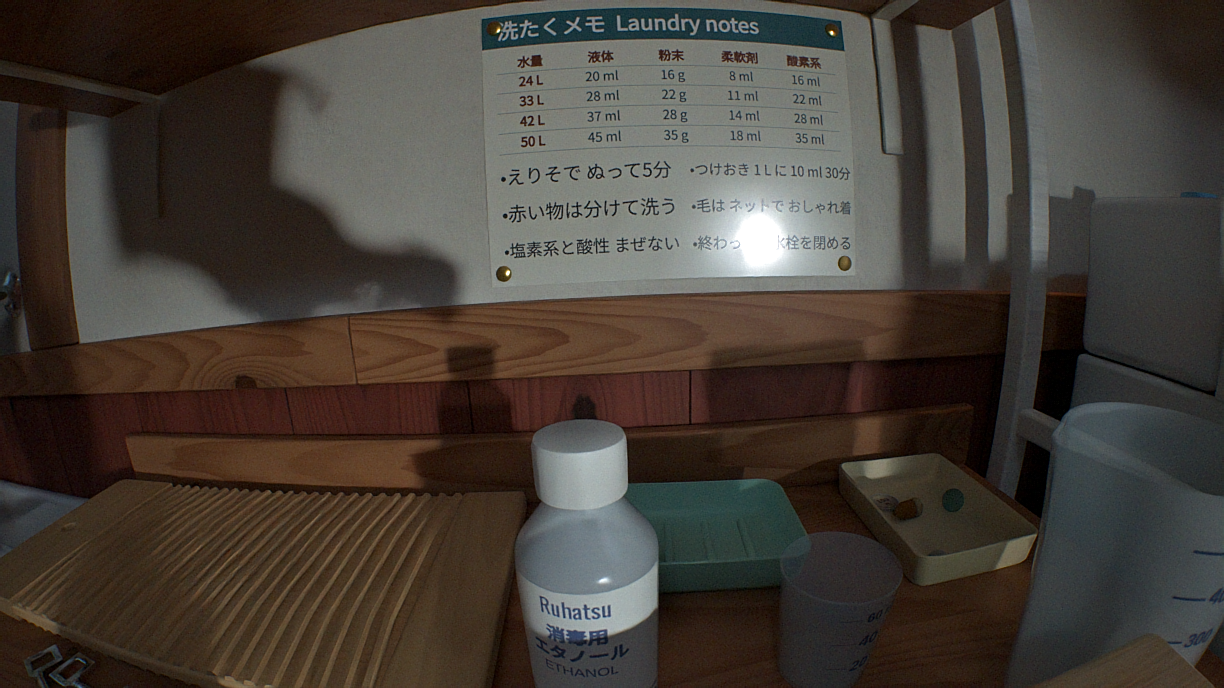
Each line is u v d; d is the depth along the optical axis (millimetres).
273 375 337
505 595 238
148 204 316
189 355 333
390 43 302
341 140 317
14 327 341
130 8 168
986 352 337
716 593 247
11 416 358
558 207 329
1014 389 301
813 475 352
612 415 355
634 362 337
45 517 362
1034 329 286
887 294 327
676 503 323
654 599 148
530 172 324
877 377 351
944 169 323
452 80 310
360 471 349
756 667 193
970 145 318
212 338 330
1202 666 102
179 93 300
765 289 344
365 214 330
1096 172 318
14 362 332
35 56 155
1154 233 203
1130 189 319
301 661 174
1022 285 287
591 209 330
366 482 351
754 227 333
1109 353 256
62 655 144
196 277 337
